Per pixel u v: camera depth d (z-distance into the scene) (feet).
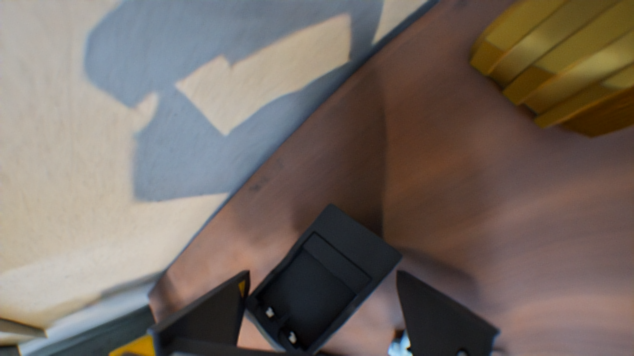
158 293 1.640
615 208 0.187
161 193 0.536
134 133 0.321
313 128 0.477
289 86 0.387
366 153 0.412
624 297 0.197
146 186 0.475
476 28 0.221
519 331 0.274
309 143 0.493
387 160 0.389
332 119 0.442
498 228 0.285
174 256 1.205
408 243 0.396
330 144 0.459
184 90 0.294
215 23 0.216
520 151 0.234
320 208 0.513
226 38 0.243
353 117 0.411
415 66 0.308
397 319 0.439
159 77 0.253
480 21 0.217
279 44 0.285
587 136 0.187
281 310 0.369
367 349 0.504
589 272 0.206
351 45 0.335
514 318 0.279
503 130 0.245
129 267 0.979
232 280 0.354
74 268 0.663
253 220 0.685
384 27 0.306
